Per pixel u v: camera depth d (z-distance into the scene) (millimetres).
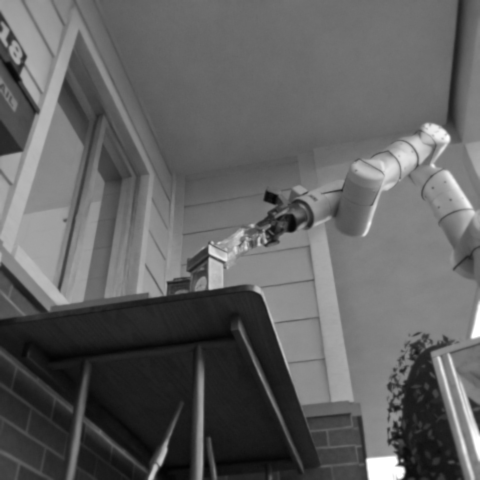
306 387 2245
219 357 1300
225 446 1798
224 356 1297
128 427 1646
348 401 2140
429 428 2563
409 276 4456
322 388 2227
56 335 1202
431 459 2484
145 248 2426
